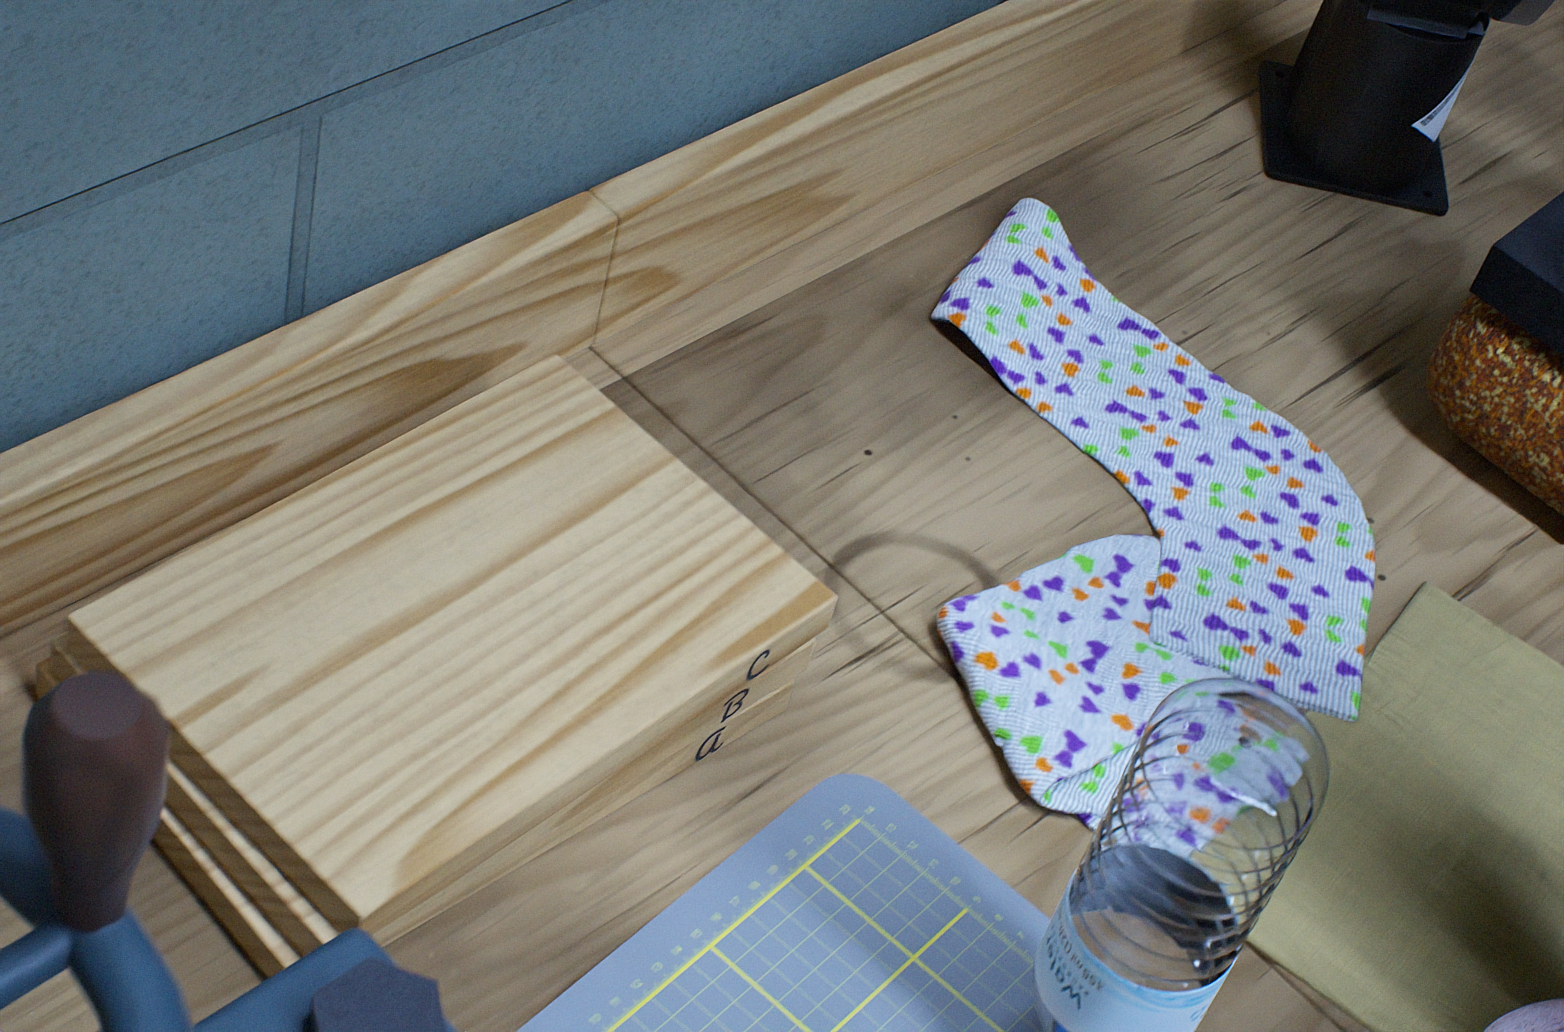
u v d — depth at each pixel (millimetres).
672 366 1082
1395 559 1089
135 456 906
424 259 1020
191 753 843
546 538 929
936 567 1033
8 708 901
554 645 897
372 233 985
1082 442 1095
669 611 917
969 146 1206
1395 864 975
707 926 893
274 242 946
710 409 1069
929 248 1166
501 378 1045
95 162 852
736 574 935
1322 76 1236
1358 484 1116
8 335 876
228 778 833
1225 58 1313
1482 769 1016
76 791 416
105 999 448
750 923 898
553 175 1046
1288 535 1081
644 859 910
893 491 1057
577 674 890
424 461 943
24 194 839
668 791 932
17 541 890
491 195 1024
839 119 1105
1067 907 817
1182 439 1106
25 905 459
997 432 1093
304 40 887
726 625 918
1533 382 1086
